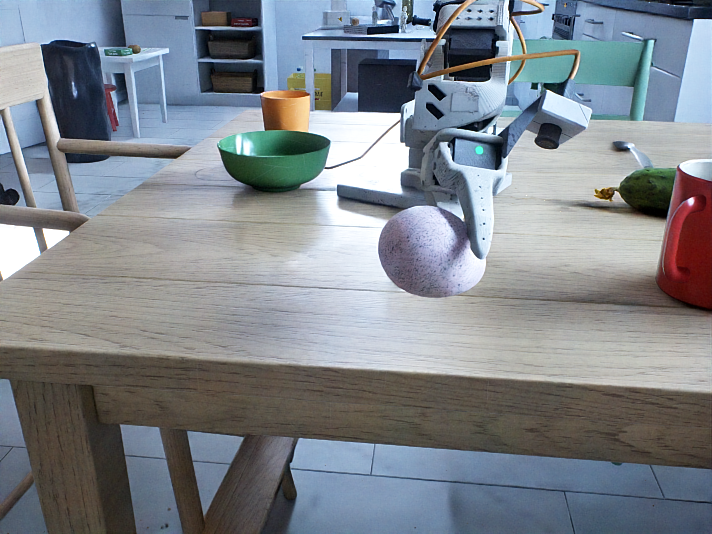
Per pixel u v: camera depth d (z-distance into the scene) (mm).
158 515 1299
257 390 433
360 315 483
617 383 405
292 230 643
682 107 1821
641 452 479
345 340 450
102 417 520
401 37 3147
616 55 1502
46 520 549
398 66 3817
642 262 578
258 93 5334
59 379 447
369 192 716
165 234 630
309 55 3233
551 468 1433
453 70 465
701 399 401
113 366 437
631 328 468
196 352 434
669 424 410
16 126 3893
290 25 5428
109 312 484
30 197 1009
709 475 1417
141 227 647
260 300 504
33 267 557
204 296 509
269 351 436
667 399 403
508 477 1406
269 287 525
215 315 481
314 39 3190
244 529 923
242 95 5285
